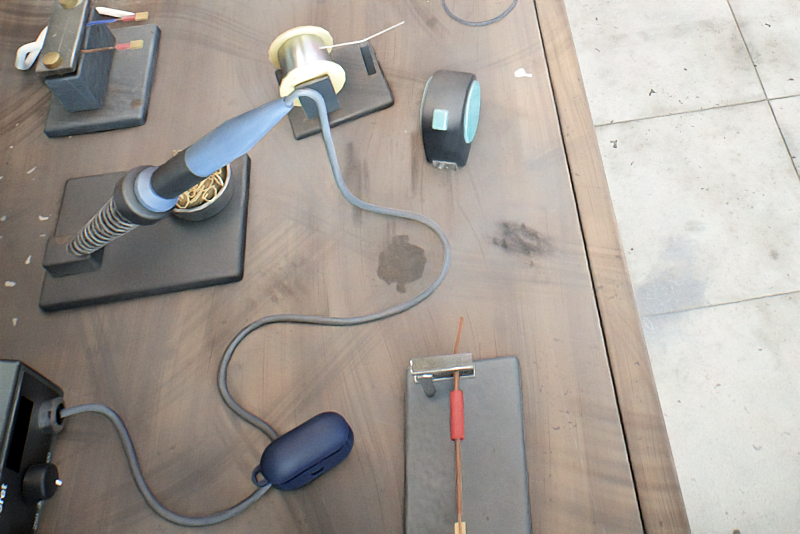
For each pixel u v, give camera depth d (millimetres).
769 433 1378
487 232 679
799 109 1776
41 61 708
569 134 735
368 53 750
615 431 581
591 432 581
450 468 555
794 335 1478
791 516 1302
